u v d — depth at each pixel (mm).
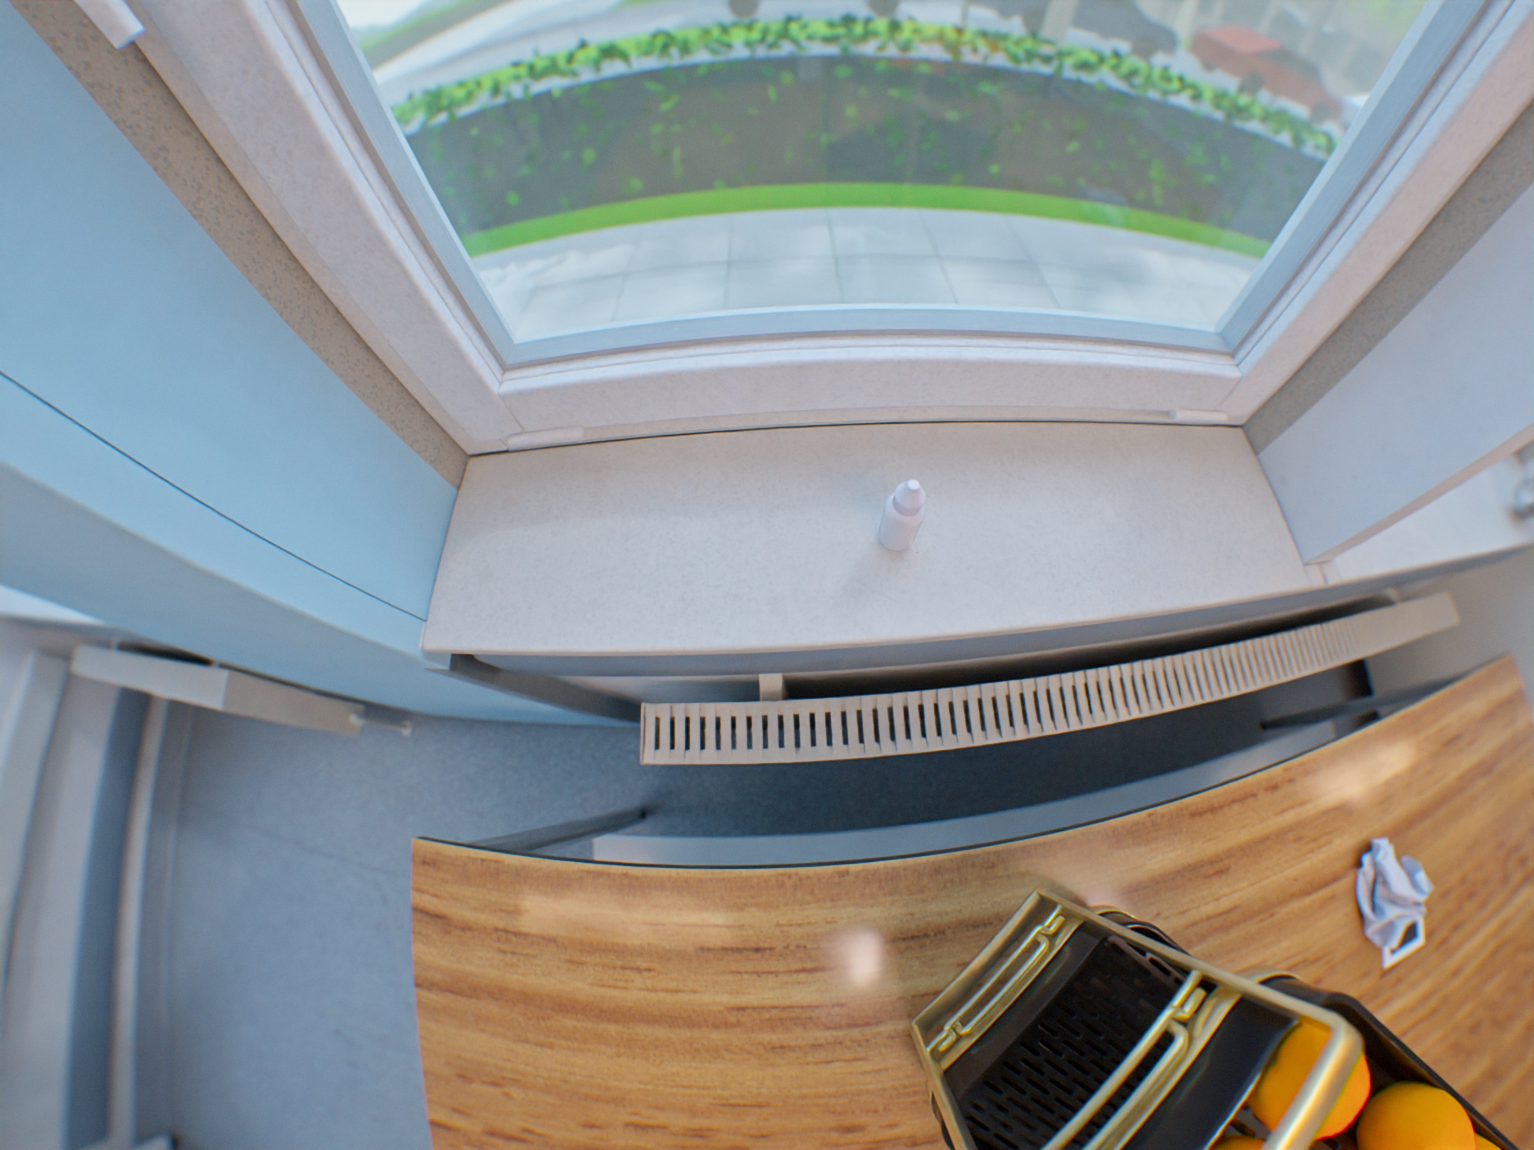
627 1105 283
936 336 402
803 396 428
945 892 380
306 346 268
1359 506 340
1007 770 1053
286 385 253
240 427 216
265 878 852
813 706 617
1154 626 498
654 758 585
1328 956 289
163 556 168
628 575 430
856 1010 333
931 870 390
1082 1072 251
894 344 398
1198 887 355
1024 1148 212
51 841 455
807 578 426
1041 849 392
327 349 289
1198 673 604
